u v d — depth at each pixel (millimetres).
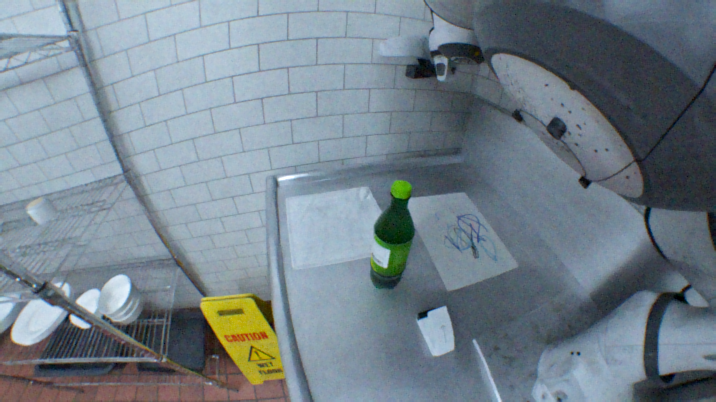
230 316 642
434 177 766
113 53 291
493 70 75
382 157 805
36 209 227
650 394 179
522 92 53
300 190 670
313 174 696
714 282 74
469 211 642
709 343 67
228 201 698
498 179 716
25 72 188
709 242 66
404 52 444
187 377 747
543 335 332
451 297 431
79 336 531
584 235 422
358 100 655
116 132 401
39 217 234
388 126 739
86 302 400
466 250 529
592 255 398
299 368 288
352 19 500
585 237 419
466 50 326
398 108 711
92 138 366
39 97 231
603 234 368
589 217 406
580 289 416
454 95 740
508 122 625
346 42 537
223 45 426
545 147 515
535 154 553
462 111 791
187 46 384
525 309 395
